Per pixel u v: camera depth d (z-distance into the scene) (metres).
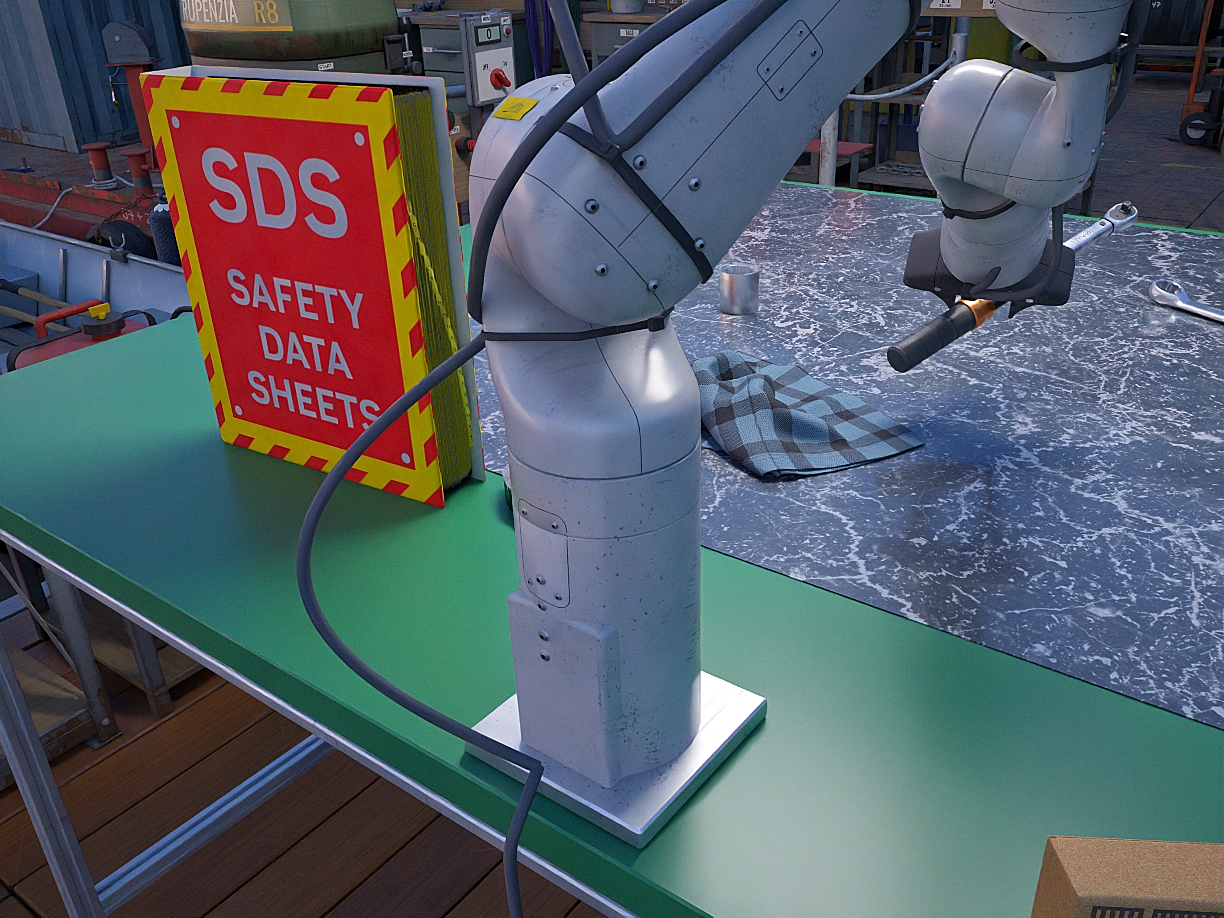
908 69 5.103
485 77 2.189
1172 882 0.402
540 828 0.539
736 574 0.726
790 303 1.215
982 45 6.810
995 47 6.768
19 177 6.364
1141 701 0.596
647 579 0.492
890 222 1.507
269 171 0.770
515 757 0.526
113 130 7.266
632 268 0.408
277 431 0.895
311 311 0.809
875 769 0.557
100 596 0.826
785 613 0.684
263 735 1.913
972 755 0.564
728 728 0.570
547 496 0.476
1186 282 1.228
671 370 0.485
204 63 2.060
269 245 0.803
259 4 1.902
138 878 1.369
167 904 1.589
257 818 1.735
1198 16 7.486
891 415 0.939
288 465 0.899
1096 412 0.929
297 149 0.746
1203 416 0.914
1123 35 0.603
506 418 0.482
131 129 7.360
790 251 1.399
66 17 6.879
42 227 6.201
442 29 6.055
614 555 0.482
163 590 0.735
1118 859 0.413
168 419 0.994
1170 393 0.958
